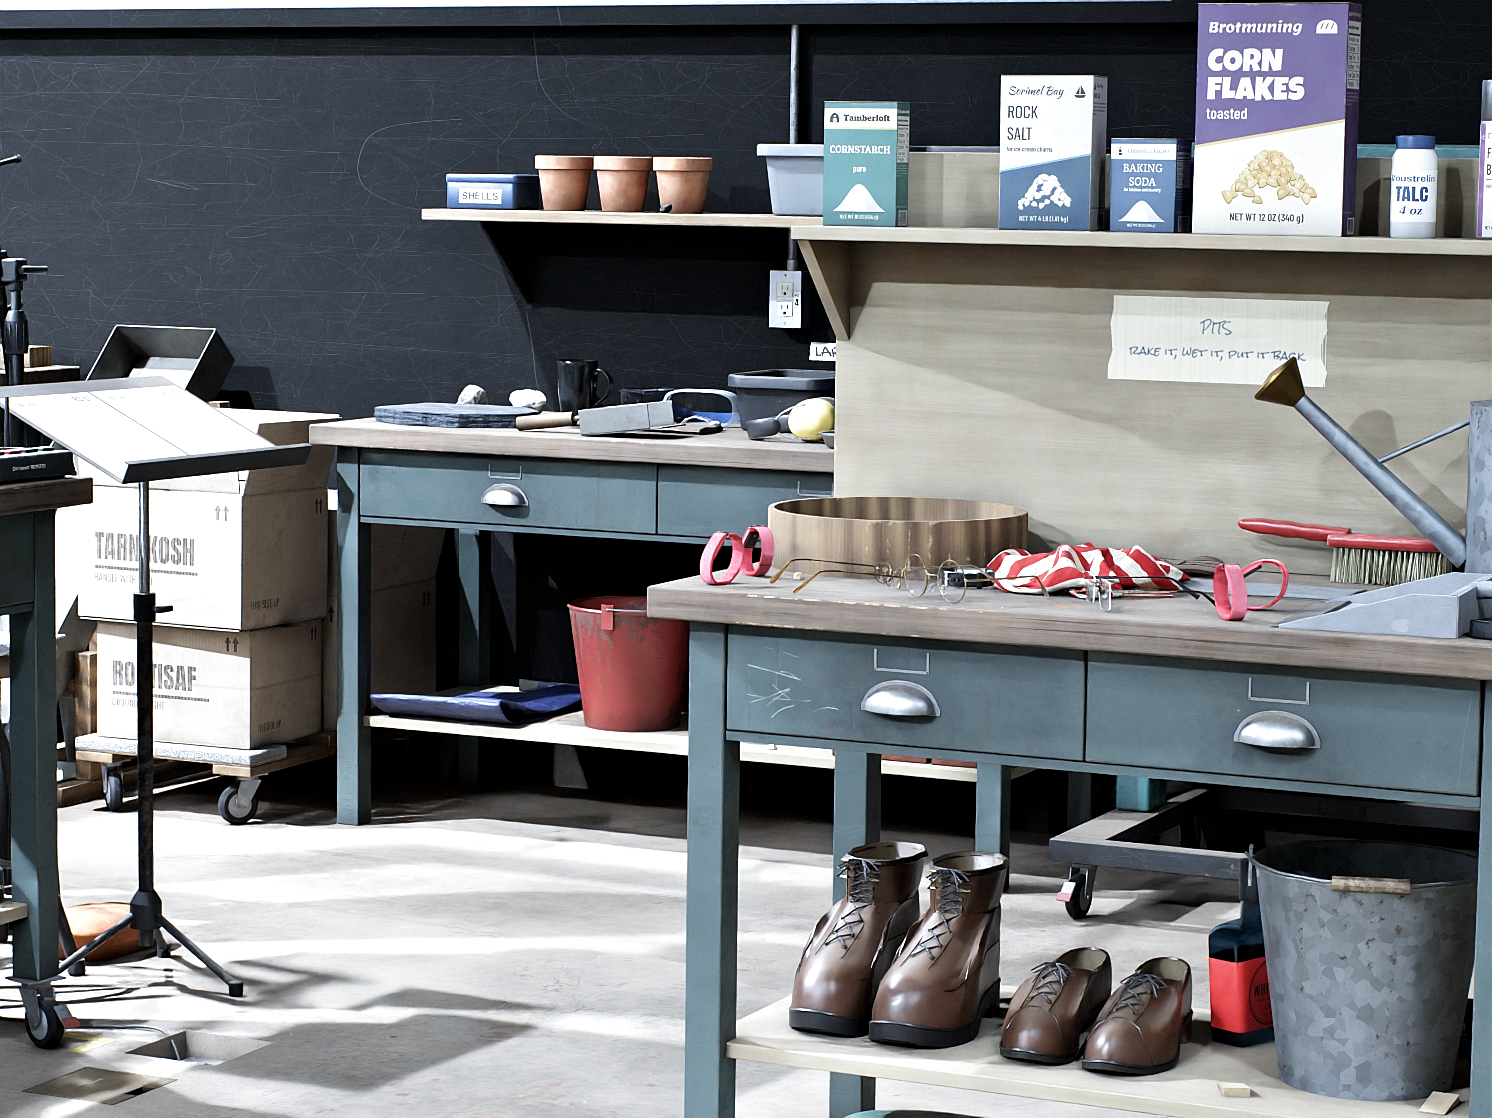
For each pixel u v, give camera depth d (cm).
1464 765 404.8
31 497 514.3
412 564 752.3
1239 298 465.1
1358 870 448.1
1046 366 477.6
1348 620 407.7
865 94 716.5
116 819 716.9
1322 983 425.8
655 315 741.6
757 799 742.1
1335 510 462.3
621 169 720.6
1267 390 441.7
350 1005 562.1
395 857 681.7
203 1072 519.8
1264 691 414.1
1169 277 468.9
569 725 703.5
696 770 447.2
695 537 675.0
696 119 733.3
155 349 789.3
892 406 487.8
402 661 753.1
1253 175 451.2
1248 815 696.2
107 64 794.6
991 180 478.4
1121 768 423.2
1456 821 667.1
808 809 737.3
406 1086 513.4
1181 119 688.6
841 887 490.1
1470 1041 448.5
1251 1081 435.6
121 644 719.8
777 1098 509.6
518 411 706.0
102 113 796.4
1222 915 638.8
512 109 751.5
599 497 682.4
